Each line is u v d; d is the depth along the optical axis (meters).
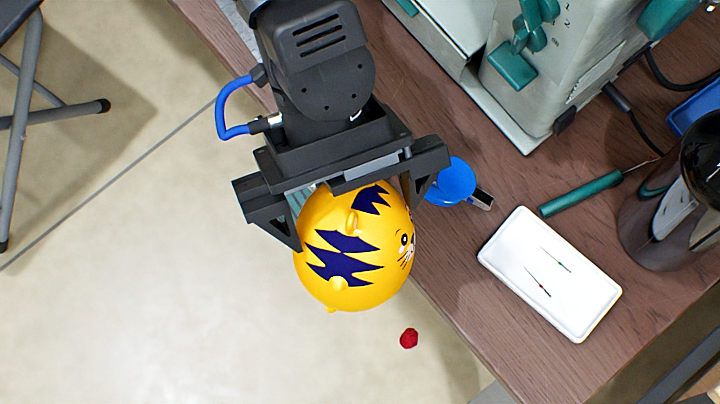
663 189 0.844
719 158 0.776
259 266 1.743
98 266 1.737
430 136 0.814
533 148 1.000
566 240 0.990
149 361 1.702
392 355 1.712
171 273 1.737
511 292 0.977
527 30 0.788
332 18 0.728
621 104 0.973
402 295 1.736
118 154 1.784
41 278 1.731
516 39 0.814
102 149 1.785
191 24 1.041
